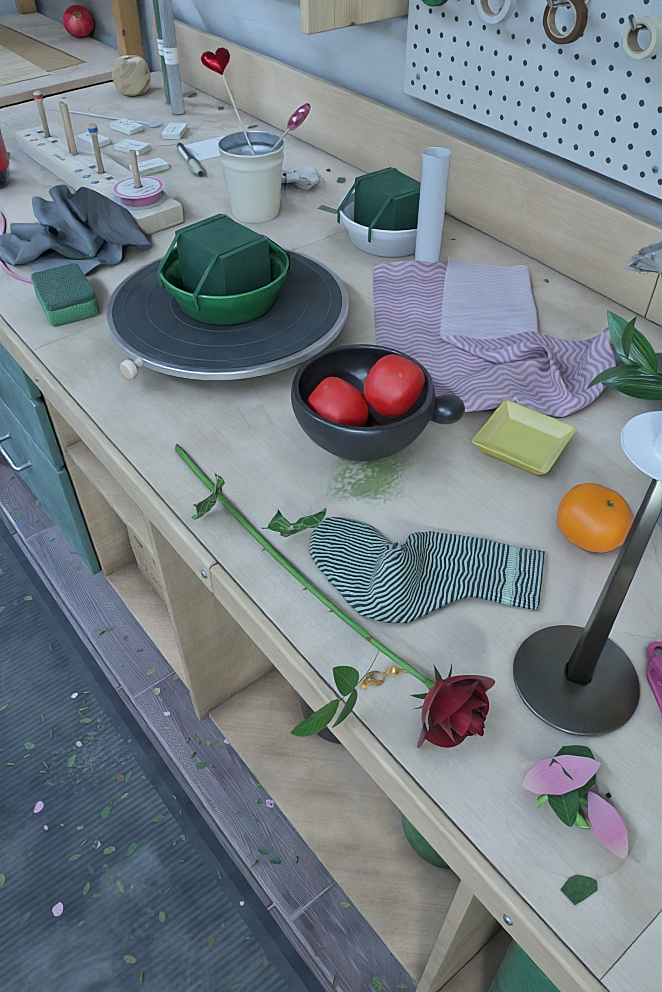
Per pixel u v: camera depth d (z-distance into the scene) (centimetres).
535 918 50.1
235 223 90.5
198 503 70.1
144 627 159.3
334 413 76.9
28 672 164.3
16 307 101.0
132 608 162.6
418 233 104.0
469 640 65.5
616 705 60.3
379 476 79.2
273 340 88.7
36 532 192.7
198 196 124.4
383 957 127.2
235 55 144.6
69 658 166.9
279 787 135.9
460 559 70.4
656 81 83.5
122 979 123.8
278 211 119.5
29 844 138.9
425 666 63.7
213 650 134.8
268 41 139.0
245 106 149.9
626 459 81.5
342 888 124.8
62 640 170.1
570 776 54.7
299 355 87.0
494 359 91.4
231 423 84.9
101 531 159.8
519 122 100.5
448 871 126.0
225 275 86.3
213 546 72.5
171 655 154.6
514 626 66.5
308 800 134.3
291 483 78.4
